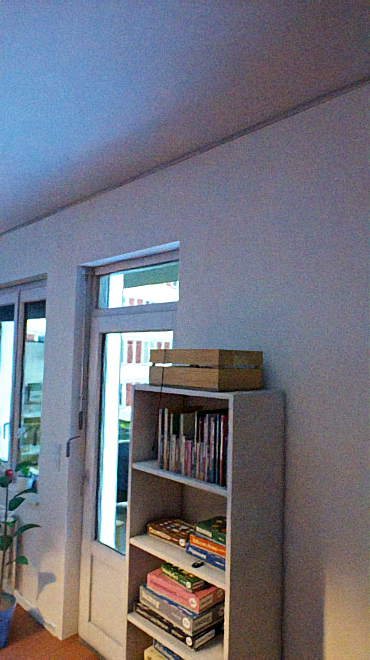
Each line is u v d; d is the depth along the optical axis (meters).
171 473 1.801
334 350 1.694
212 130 2.084
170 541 1.881
